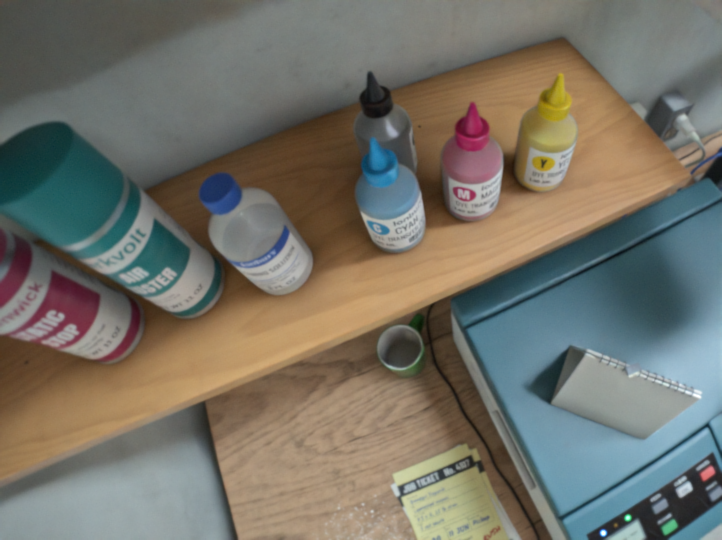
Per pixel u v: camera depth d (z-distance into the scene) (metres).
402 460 0.695
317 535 0.633
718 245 0.619
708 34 0.659
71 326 0.269
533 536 0.631
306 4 0.351
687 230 0.633
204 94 0.374
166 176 0.427
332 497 0.664
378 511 0.654
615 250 0.620
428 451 0.703
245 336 0.342
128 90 0.329
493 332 0.564
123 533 0.481
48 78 0.285
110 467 0.510
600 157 0.427
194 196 0.414
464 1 0.423
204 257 0.337
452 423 0.725
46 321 0.250
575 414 0.509
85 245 0.226
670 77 0.725
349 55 0.419
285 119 0.448
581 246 0.623
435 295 0.362
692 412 0.503
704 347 0.543
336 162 0.430
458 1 0.420
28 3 0.242
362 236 0.387
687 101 0.757
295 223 0.395
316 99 0.446
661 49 0.641
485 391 0.625
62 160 0.194
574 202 0.401
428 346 0.794
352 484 0.675
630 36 0.583
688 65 0.717
